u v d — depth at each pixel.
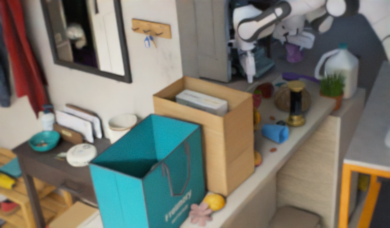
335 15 1.894
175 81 2.004
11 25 2.456
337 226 2.893
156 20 2.058
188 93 2.013
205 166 1.898
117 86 2.368
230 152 1.844
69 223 2.731
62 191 3.068
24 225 2.859
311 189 2.807
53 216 2.917
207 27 4.583
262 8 4.860
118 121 2.324
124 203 1.623
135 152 1.821
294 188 2.873
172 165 1.661
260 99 2.368
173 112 1.880
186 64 2.114
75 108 2.571
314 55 5.126
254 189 1.939
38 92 2.722
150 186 1.574
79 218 2.759
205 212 1.798
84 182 2.277
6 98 2.803
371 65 4.842
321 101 2.458
